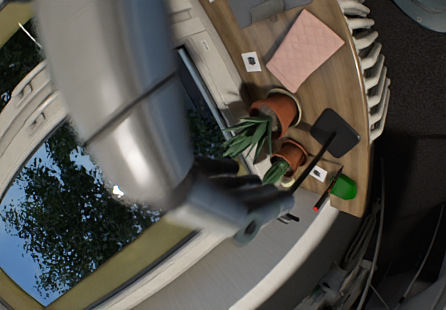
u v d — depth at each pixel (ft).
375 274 5.008
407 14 0.779
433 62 0.887
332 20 0.678
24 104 0.690
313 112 1.305
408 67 1.470
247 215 0.171
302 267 1.862
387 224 3.607
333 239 2.336
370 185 3.417
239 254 1.783
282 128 1.279
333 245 2.456
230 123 1.777
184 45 1.427
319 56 0.891
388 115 2.411
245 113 1.798
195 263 1.920
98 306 1.270
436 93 1.123
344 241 2.969
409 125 2.028
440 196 1.576
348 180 1.325
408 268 2.897
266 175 1.613
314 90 1.162
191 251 1.757
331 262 2.820
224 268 1.700
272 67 1.213
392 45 1.515
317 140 1.428
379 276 4.757
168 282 1.750
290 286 1.853
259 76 1.534
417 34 0.892
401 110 2.068
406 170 2.482
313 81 1.116
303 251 1.716
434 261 1.591
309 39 0.861
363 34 1.297
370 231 3.267
